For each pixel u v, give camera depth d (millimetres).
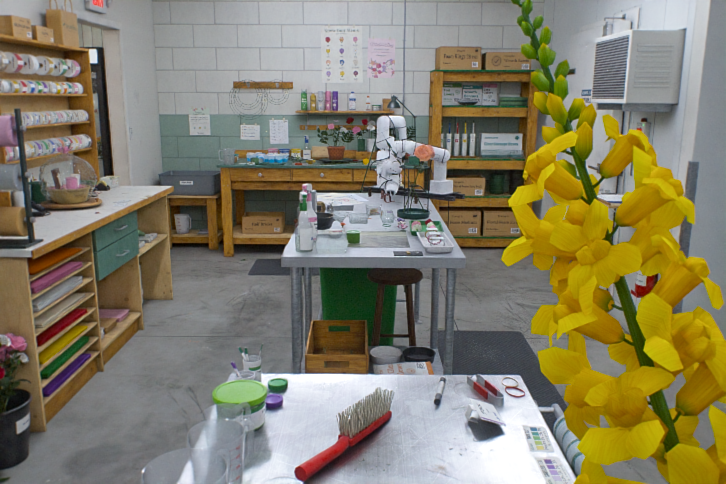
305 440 1261
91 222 3440
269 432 1291
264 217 6462
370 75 6676
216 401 1267
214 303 4937
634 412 196
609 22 4721
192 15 6565
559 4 6002
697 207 3591
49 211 3761
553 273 247
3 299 2884
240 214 6946
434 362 3199
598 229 215
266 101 6688
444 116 6423
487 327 4447
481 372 3693
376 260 2638
